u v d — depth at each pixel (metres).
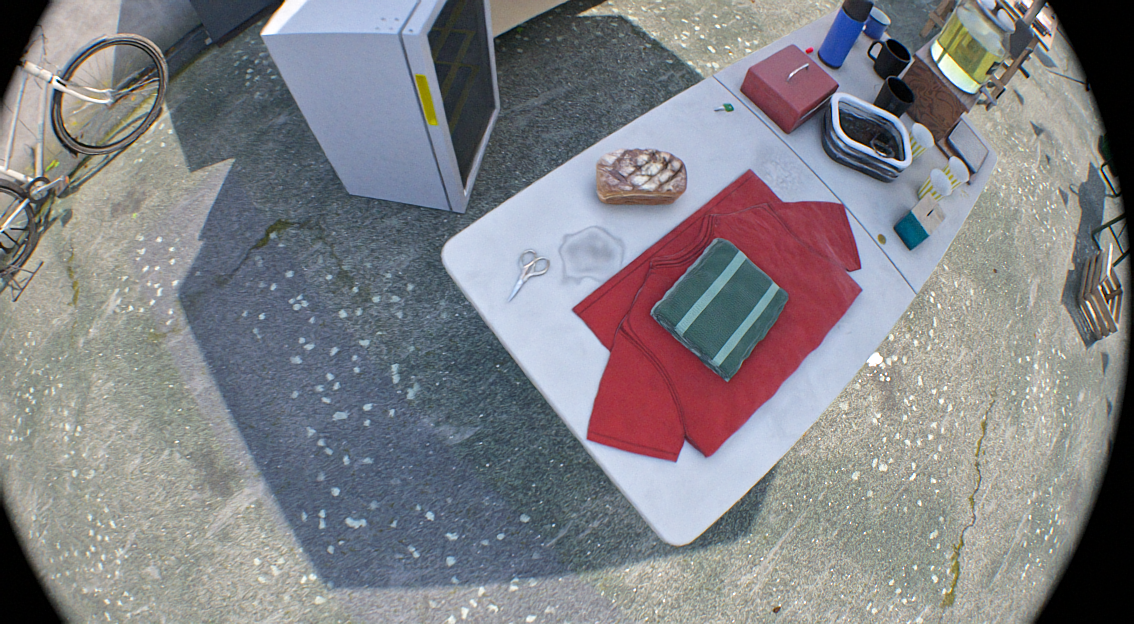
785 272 0.975
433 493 1.538
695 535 0.826
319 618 1.379
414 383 1.651
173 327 1.698
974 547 1.405
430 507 1.523
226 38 2.194
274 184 1.898
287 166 1.925
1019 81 2.328
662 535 0.829
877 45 1.242
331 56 1.137
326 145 1.553
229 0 1.994
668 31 2.173
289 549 1.455
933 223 0.933
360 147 1.534
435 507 1.524
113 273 1.775
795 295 0.951
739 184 1.043
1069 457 1.483
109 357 1.648
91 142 2.057
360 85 1.239
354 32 1.048
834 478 1.541
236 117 2.028
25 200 1.561
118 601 1.297
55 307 1.717
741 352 0.882
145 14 1.933
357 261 1.787
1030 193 1.978
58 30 1.479
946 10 2.266
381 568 1.452
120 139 1.939
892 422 1.598
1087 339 1.687
